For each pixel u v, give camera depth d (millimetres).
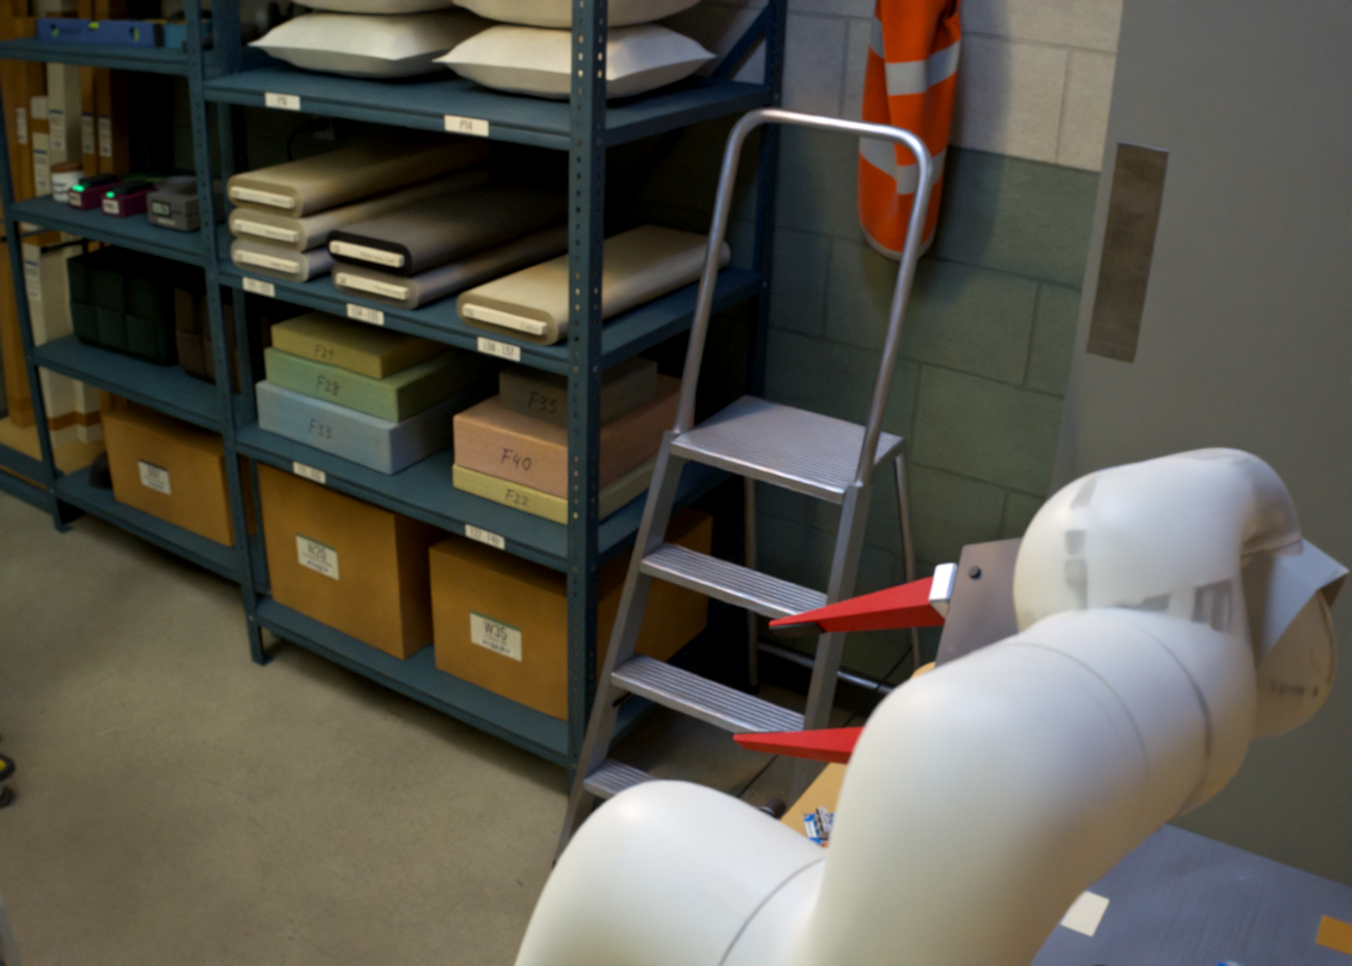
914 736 348
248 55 2476
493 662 2547
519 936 2179
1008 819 330
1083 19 2018
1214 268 1920
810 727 2044
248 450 2605
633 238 2465
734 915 394
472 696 2567
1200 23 1794
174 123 3310
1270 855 2212
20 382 3717
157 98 3277
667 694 2168
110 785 2470
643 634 2556
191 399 2892
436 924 2195
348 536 2617
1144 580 423
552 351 2083
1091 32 2019
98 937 2106
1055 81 2083
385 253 2214
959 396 2399
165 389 2941
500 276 2431
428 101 2101
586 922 422
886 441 2154
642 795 442
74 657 2860
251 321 2626
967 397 2391
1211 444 2023
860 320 2453
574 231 1960
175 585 3163
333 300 2306
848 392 2525
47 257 3448
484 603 2496
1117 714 363
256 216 2371
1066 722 345
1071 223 2161
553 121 1956
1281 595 486
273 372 2592
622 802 442
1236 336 1938
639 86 2111
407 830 2409
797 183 2417
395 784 2528
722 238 2086
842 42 2261
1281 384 1923
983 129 2184
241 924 2163
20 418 3754
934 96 2081
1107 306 2039
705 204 2541
